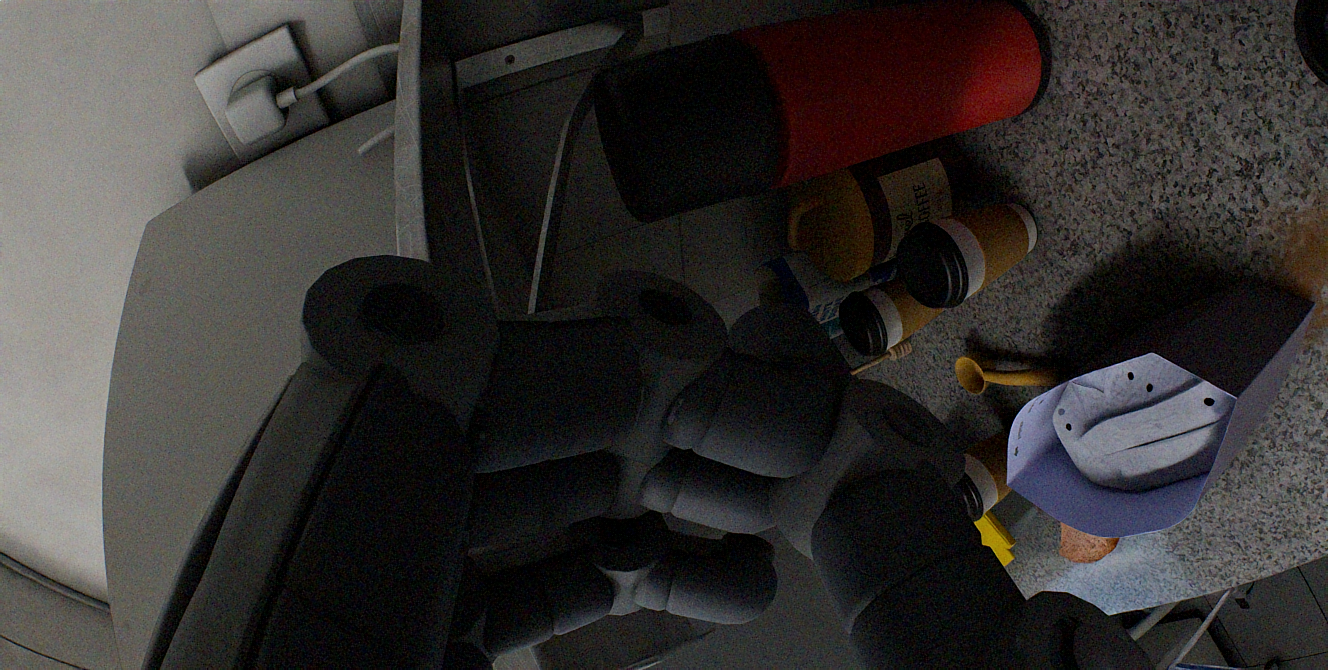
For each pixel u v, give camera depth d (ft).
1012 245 1.273
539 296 0.760
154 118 0.668
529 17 1.119
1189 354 0.765
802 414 0.191
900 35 0.941
